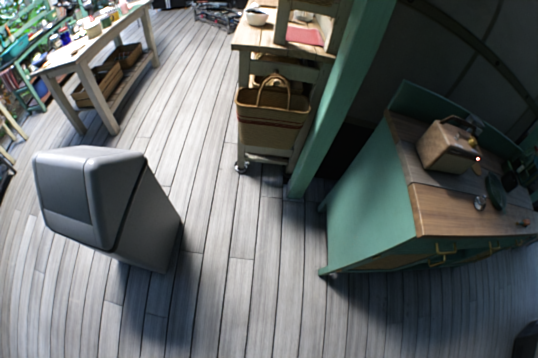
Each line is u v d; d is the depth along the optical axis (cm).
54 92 112.0
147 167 78.8
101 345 91.3
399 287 115.5
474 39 39.5
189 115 171.3
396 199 57.9
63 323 92.5
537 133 42.7
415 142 56.4
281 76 74.9
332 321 107.4
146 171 78.6
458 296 108.5
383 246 61.6
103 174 52.5
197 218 132.6
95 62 222.1
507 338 74.2
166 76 197.6
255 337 103.0
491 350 75.4
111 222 59.3
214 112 173.6
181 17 285.4
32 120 173.3
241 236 128.9
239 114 86.4
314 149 95.0
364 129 104.8
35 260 108.0
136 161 69.8
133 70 164.4
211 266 120.1
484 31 33.2
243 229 130.9
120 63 157.5
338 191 106.7
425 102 54.7
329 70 75.3
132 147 155.0
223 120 169.7
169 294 111.1
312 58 69.4
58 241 117.4
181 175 145.5
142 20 152.0
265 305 111.5
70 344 86.9
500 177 55.3
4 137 185.2
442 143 42.5
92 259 115.5
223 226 131.2
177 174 145.7
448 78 62.9
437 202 46.9
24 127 168.6
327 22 71.9
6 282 93.8
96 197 51.8
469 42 42.2
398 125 59.1
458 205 46.9
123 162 61.8
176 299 110.2
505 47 31.0
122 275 113.2
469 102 68.0
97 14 125.9
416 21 48.2
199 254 122.8
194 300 110.7
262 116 85.4
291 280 118.3
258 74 82.0
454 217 45.0
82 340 90.2
